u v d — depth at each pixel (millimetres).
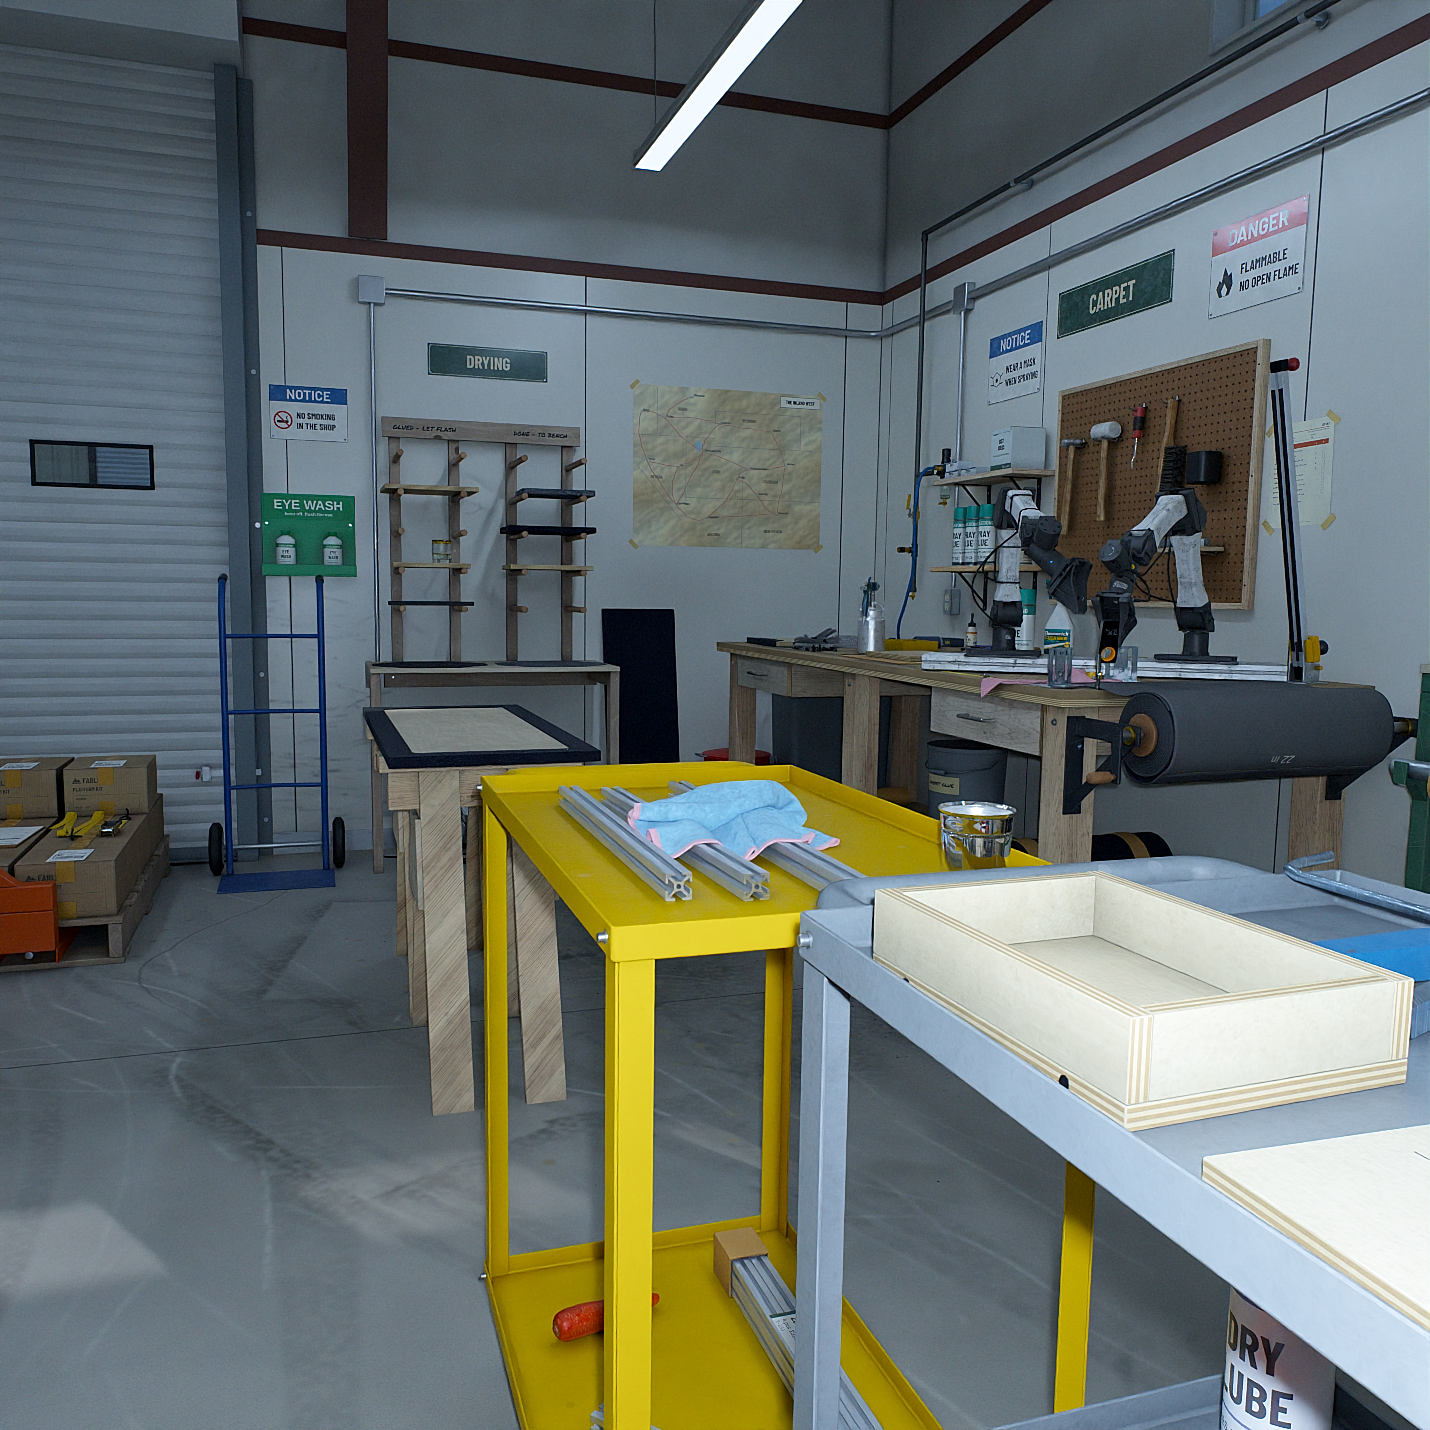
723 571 5395
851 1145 2403
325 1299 1861
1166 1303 1881
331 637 4893
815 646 4351
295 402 4749
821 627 5579
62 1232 2043
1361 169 2994
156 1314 1817
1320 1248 393
